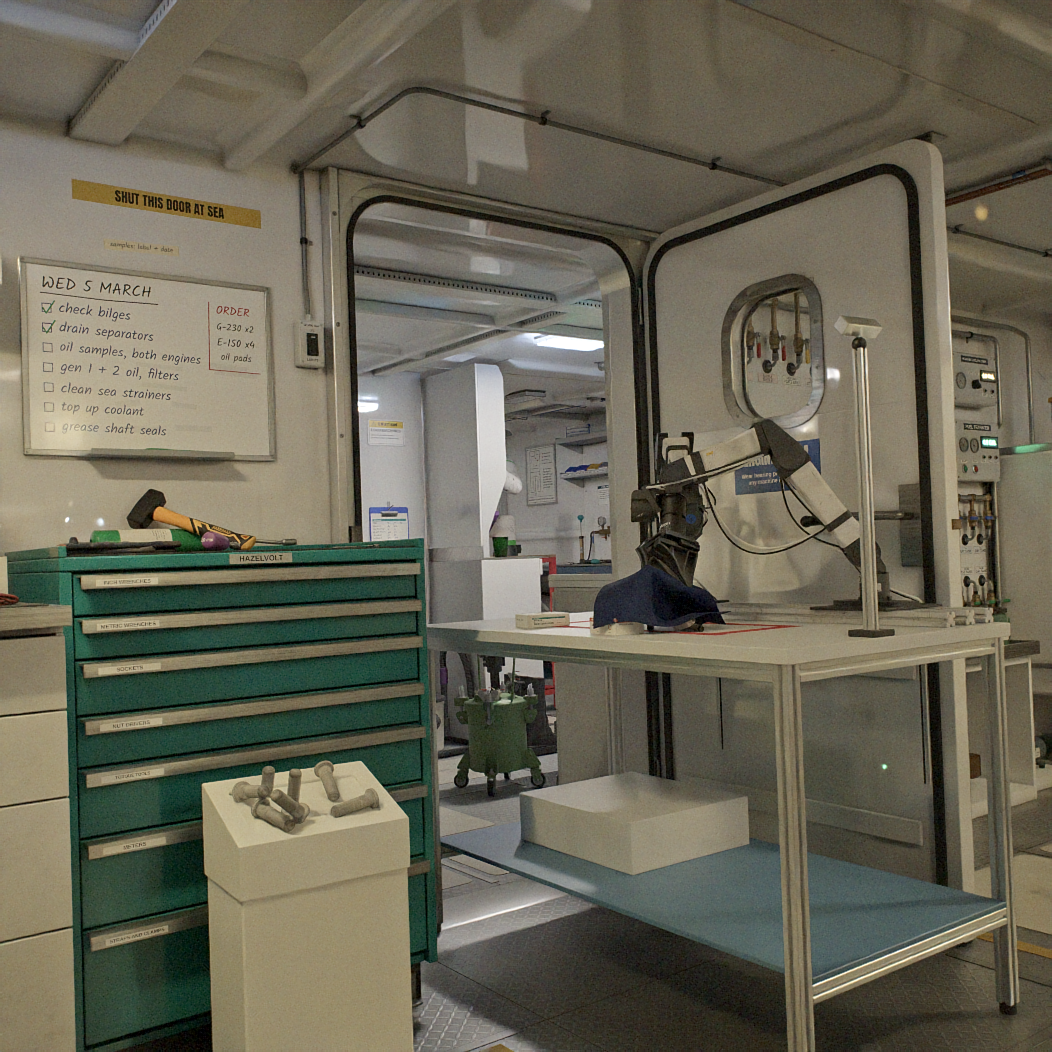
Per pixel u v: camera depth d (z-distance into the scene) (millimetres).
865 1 1992
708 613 2255
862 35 2124
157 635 2015
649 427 3365
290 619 2138
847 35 2122
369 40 2008
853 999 2273
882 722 2705
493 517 5466
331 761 2215
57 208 2374
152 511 2402
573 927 2771
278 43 2072
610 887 2352
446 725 5509
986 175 2968
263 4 1926
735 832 2630
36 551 2046
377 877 1895
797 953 1803
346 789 2000
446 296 4122
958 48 2195
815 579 2863
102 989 1933
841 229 2779
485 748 4371
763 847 2622
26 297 2318
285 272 2690
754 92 2373
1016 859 3215
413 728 2294
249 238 2637
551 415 7542
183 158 2544
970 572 4428
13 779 1752
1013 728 4009
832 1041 2084
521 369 5799
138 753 1986
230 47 2076
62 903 1789
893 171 2643
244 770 2105
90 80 2200
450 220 3036
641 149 2632
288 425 2679
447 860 3426
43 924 1771
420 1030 2197
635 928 2747
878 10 2027
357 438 2779
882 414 2690
